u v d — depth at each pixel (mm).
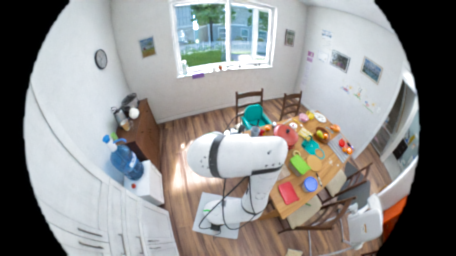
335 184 918
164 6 1065
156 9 1052
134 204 641
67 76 347
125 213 486
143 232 549
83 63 533
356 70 1134
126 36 1141
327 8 960
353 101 1426
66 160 196
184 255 845
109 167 900
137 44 1324
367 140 1186
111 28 878
